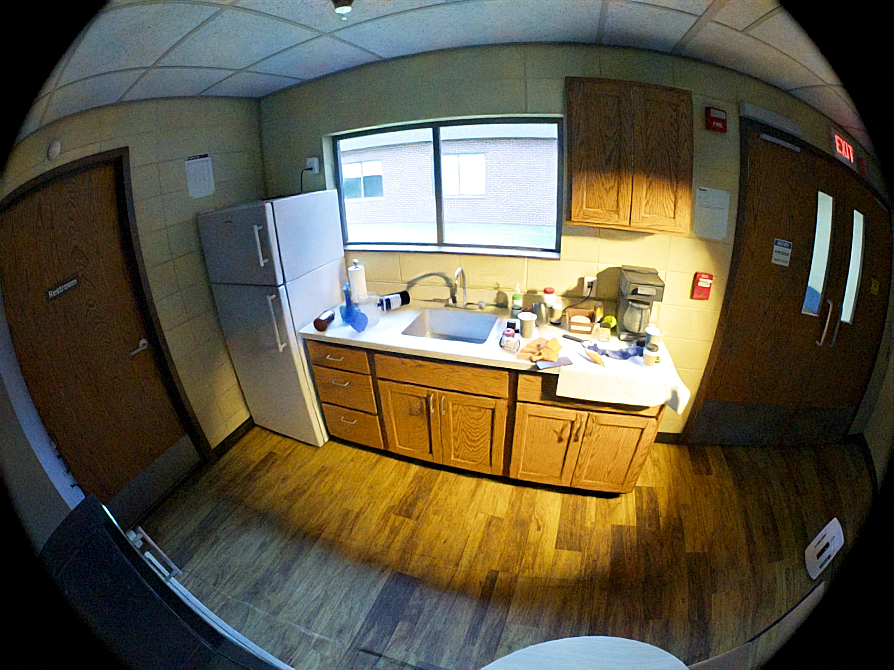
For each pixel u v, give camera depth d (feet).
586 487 5.811
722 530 4.560
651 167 4.276
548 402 5.347
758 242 4.758
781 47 1.718
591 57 4.594
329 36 4.086
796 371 5.191
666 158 4.132
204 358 6.751
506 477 6.749
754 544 3.949
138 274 5.002
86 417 4.118
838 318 4.164
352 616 4.100
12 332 2.368
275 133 7.132
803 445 5.575
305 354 6.840
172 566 1.580
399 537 5.553
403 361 5.957
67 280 3.659
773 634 1.722
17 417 0.951
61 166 2.755
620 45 4.251
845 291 3.986
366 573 4.857
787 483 4.850
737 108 3.921
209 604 3.769
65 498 1.360
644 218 4.599
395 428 6.762
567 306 6.594
